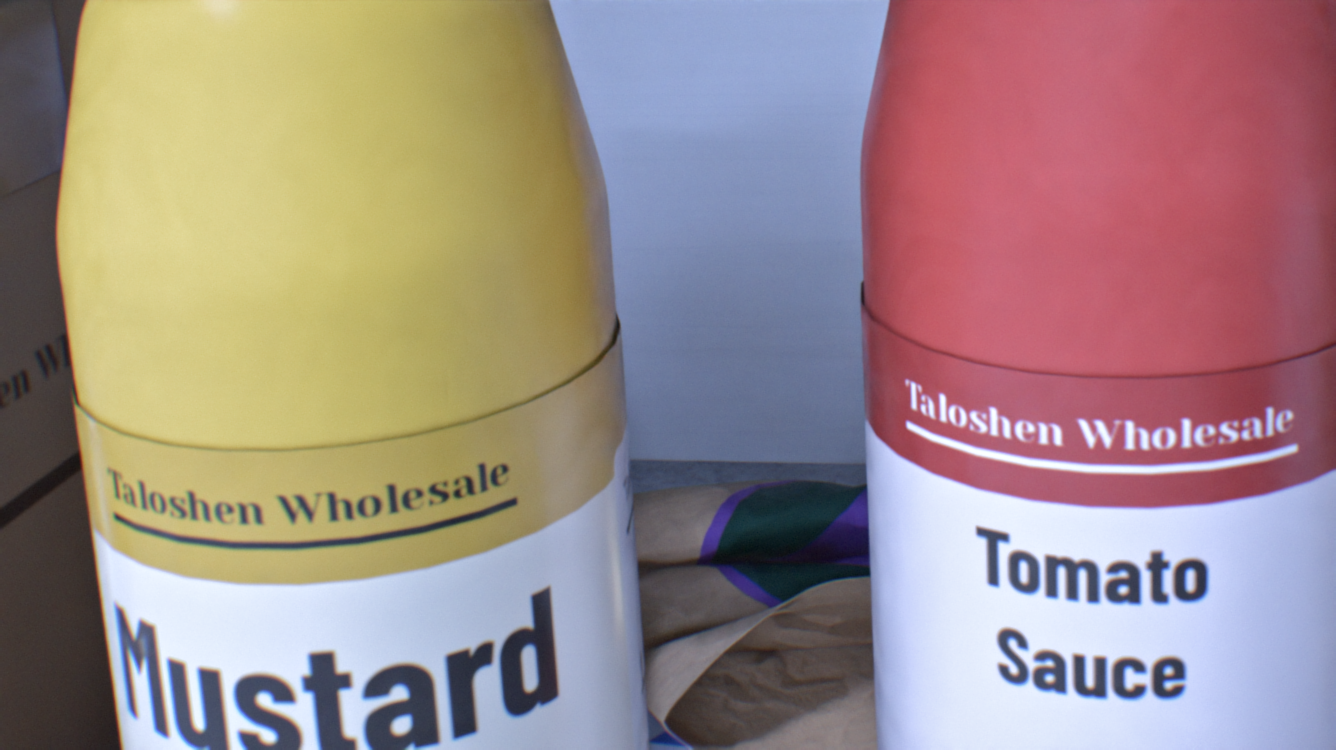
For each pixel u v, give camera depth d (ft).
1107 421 0.882
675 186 2.244
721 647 1.581
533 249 0.875
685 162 2.235
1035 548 0.908
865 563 1.795
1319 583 0.928
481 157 0.856
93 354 0.872
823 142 2.206
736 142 2.221
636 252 2.271
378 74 0.832
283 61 0.822
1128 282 0.867
